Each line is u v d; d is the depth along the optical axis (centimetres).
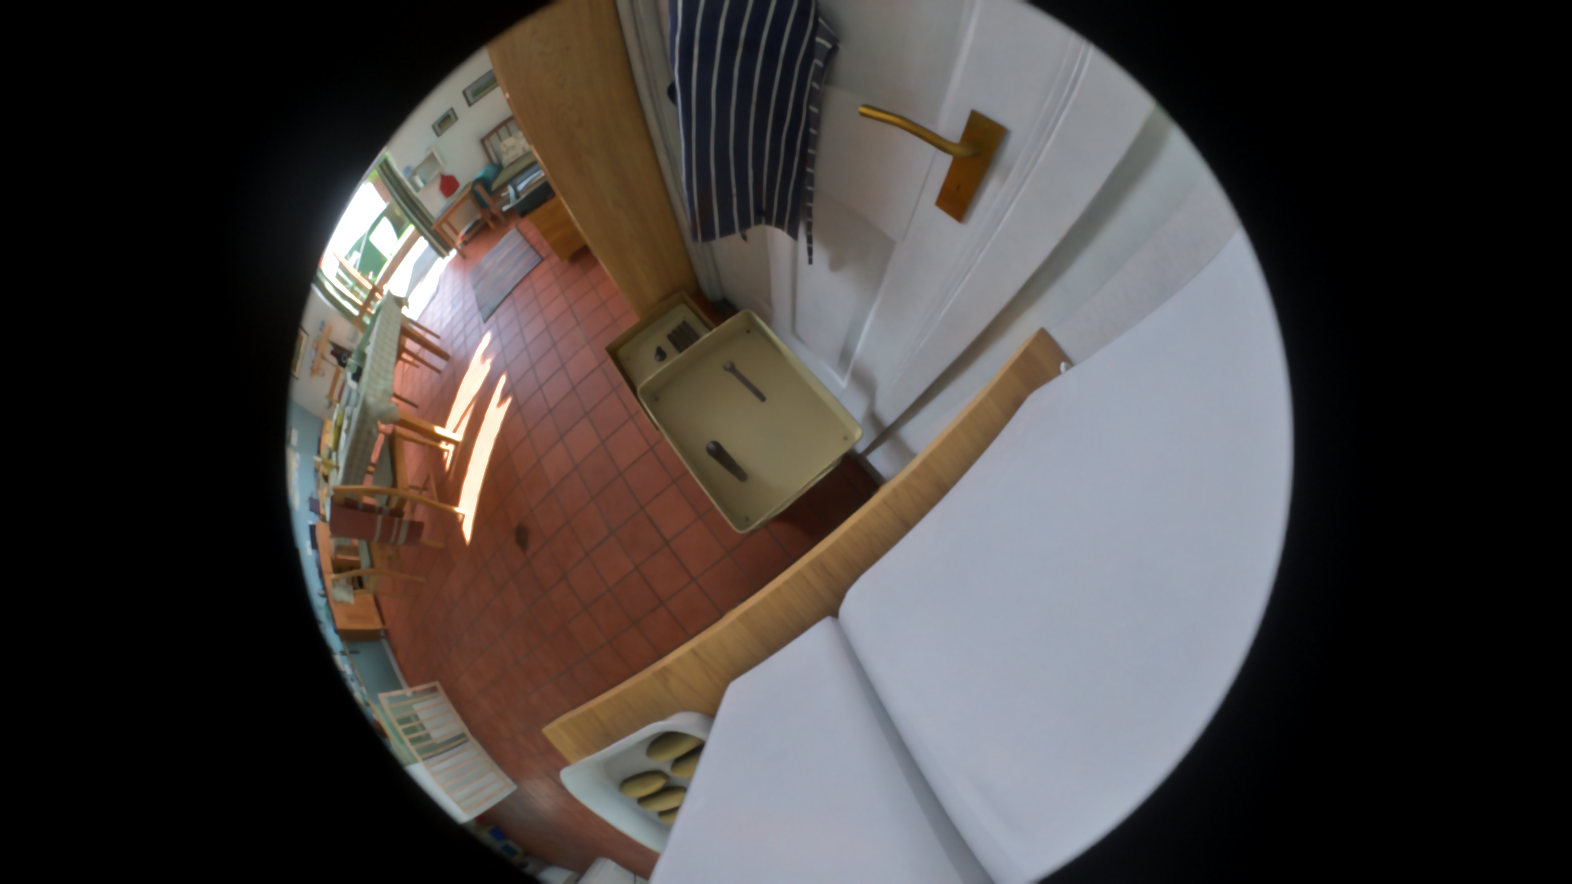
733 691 15.1
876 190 34.9
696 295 129.4
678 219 89.4
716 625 21.2
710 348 80.5
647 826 11.8
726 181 41.7
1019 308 26.8
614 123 44.2
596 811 10.3
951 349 39.4
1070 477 8.6
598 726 16.8
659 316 119.8
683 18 9.4
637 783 14.0
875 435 82.2
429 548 99.2
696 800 5.8
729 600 102.4
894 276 46.0
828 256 56.3
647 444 114.5
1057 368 24.2
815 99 23.9
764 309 102.1
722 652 19.1
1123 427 7.1
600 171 55.4
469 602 95.0
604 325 126.7
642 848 57.9
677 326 122.4
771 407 77.1
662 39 22.1
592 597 100.9
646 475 111.9
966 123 17.1
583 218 65.0
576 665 93.3
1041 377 23.9
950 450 22.3
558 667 92.2
